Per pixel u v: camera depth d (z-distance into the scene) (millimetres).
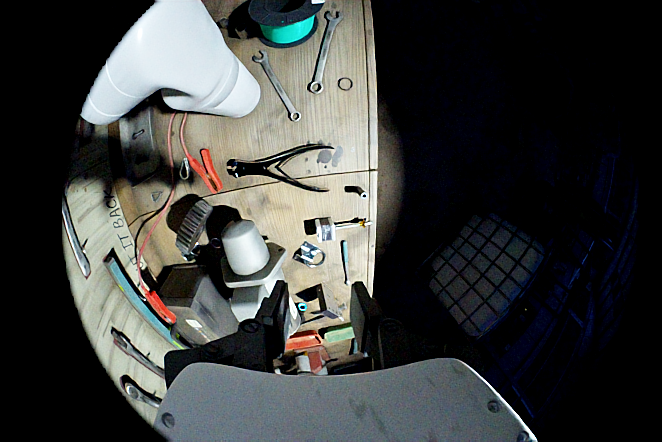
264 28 162
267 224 390
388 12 757
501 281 1159
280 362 744
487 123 1474
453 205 1830
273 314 70
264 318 66
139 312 157
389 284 2108
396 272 2036
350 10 208
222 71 103
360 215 450
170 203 283
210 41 60
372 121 353
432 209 1755
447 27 866
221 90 127
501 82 1257
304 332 614
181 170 261
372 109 340
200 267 356
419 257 2035
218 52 80
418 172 1510
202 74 74
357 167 392
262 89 261
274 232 404
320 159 361
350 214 441
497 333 3228
